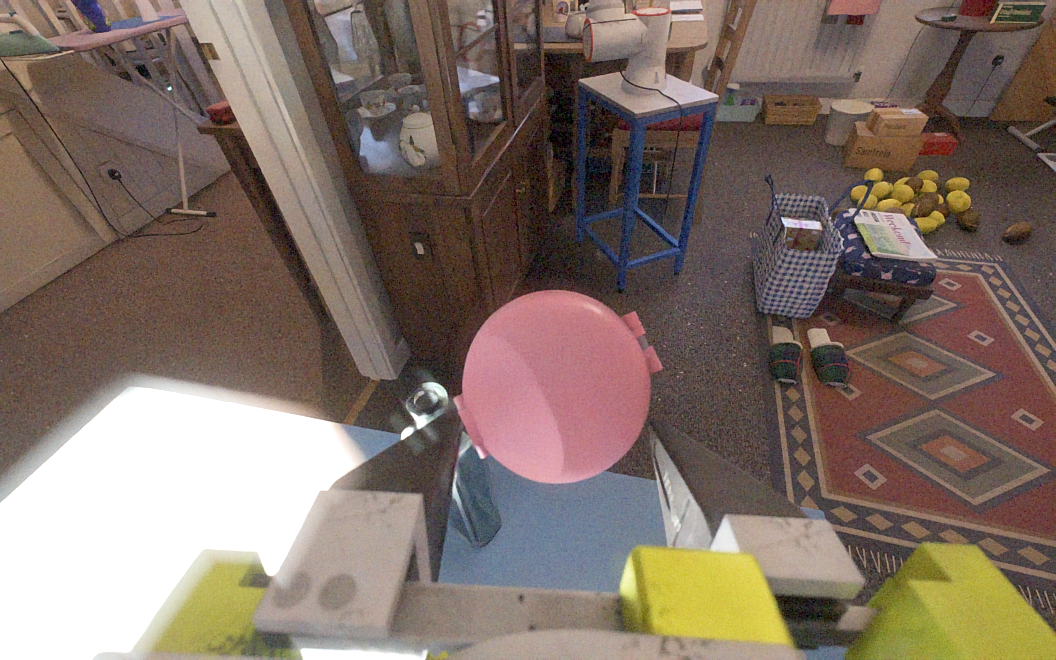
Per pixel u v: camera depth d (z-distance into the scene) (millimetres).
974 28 2163
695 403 1439
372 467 122
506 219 1458
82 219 2259
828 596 91
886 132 2341
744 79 2955
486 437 147
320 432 495
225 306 1951
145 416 526
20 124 1989
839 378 1417
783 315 1679
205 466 473
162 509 441
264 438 494
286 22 957
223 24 868
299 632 78
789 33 2743
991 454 1250
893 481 1213
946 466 1233
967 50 2674
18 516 445
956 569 86
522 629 80
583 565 381
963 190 2200
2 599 390
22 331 1915
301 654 104
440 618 81
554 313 135
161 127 2557
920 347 1539
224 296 2003
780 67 2869
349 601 79
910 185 2103
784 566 90
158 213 2589
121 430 514
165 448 492
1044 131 2660
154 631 83
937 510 1152
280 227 1521
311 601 79
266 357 1710
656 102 1417
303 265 1651
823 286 1550
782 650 67
